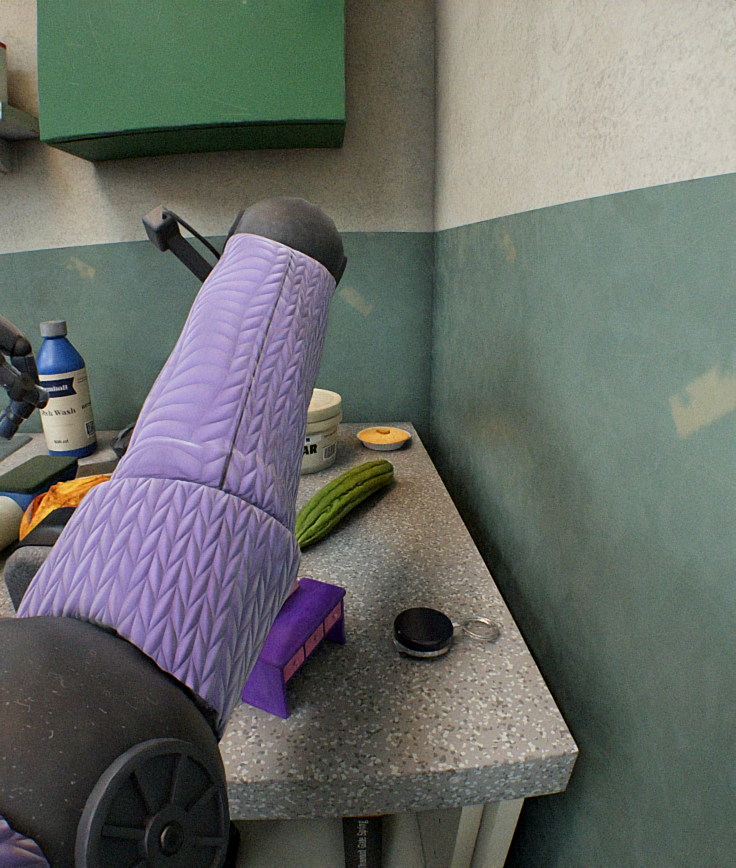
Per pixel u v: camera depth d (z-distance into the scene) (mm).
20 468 551
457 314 619
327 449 626
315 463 619
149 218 313
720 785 175
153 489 145
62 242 690
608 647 279
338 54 512
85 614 121
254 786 239
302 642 280
